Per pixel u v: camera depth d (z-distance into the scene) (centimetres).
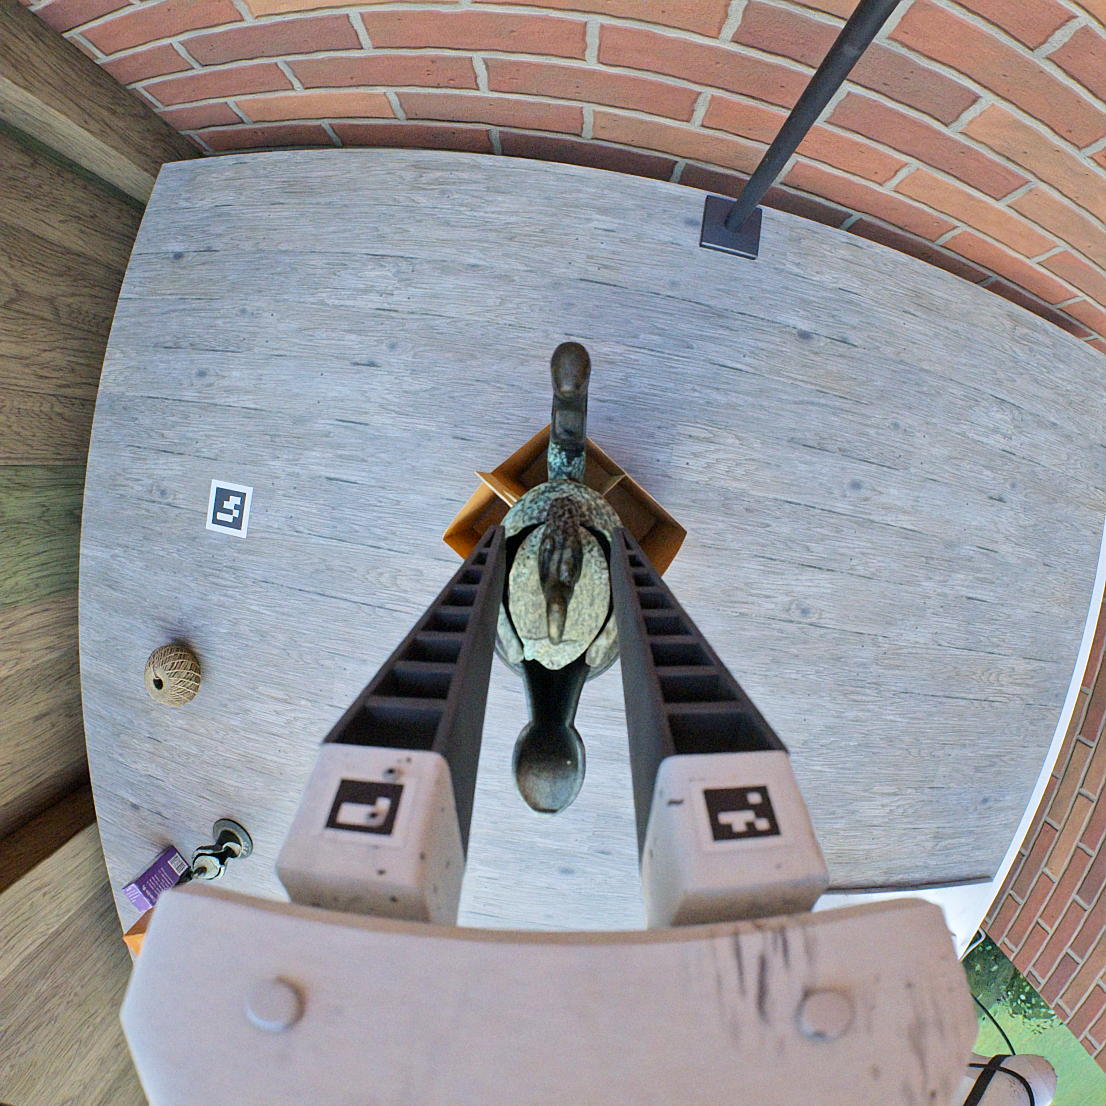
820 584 59.1
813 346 56.8
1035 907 97.0
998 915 109.0
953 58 28.5
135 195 63.9
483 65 47.3
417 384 57.8
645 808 9.2
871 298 56.1
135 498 59.2
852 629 59.5
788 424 57.7
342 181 55.6
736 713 9.1
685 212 55.7
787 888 6.1
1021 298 62.9
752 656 59.9
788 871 6.1
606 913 63.1
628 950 5.0
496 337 57.2
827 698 60.3
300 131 62.6
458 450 58.3
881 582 59.0
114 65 39.4
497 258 56.5
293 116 58.5
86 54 35.2
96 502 59.3
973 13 22.5
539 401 57.8
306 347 57.5
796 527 58.6
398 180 55.6
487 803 61.8
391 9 38.0
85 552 59.9
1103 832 85.1
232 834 62.0
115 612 60.5
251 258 56.5
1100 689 101.1
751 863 6.3
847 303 56.3
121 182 58.6
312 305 57.0
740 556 59.0
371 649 60.3
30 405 58.3
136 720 61.8
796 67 38.1
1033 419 56.9
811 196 60.4
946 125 37.5
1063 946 81.1
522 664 18.0
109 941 79.1
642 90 48.1
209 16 35.2
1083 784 97.6
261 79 49.0
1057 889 92.3
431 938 5.1
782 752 8.0
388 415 58.1
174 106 52.2
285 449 58.5
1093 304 53.7
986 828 62.0
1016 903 104.5
